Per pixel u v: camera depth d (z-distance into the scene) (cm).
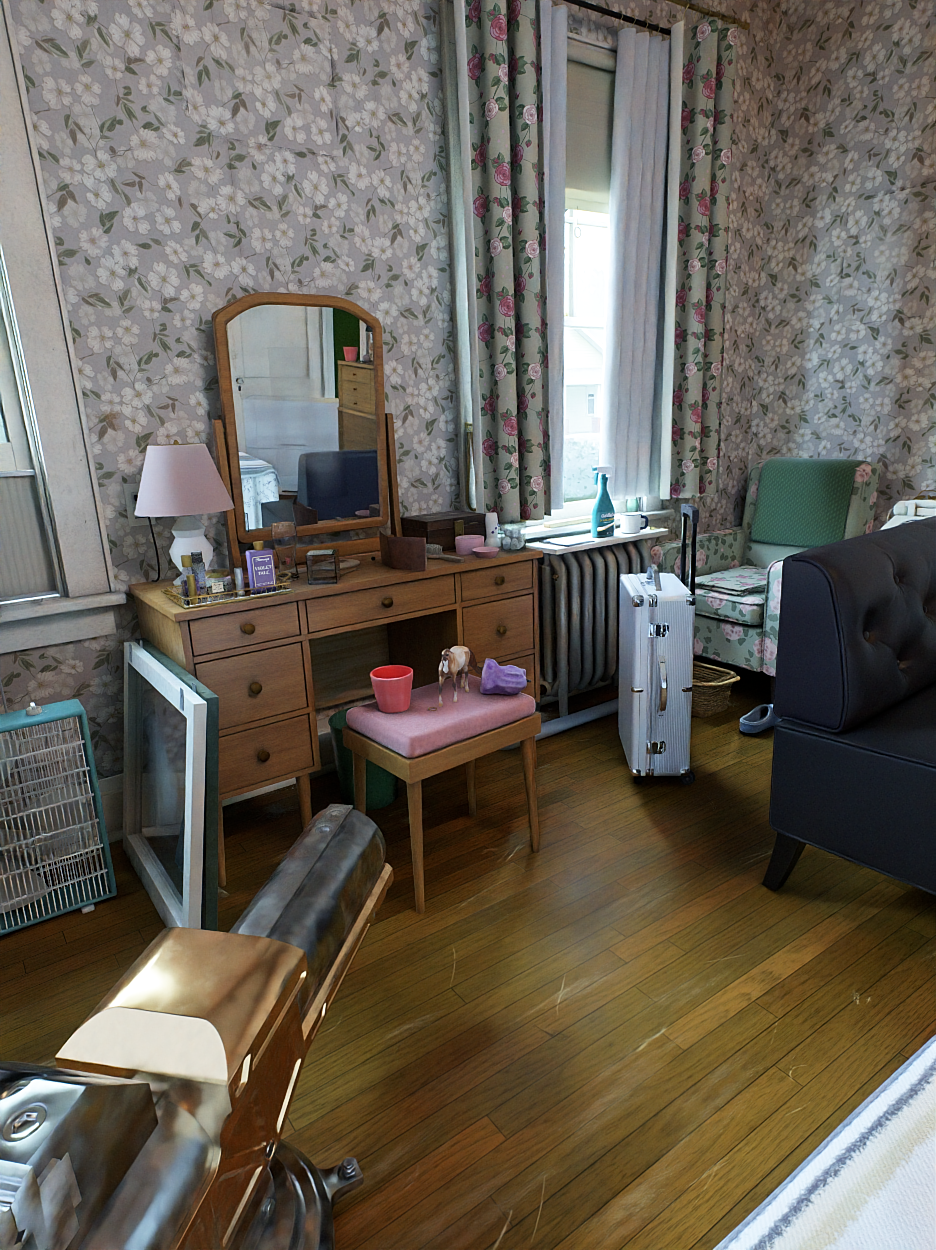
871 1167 54.5
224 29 208.0
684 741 237.4
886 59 294.4
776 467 340.2
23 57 185.4
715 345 299.0
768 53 324.0
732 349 347.1
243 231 219.5
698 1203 119.0
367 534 259.8
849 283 317.9
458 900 192.6
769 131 333.4
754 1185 121.4
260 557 192.9
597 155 279.9
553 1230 116.0
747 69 319.0
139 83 199.3
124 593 213.7
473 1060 145.6
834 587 164.9
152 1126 85.3
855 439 326.8
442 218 253.8
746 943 173.7
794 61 321.0
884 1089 61.4
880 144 300.5
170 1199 90.1
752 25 315.9
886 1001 156.3
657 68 274.6
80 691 217.8
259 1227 107.3
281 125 220.3
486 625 236.1
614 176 278.0
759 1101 135.3
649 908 186.7
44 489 204.6
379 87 234.1
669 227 285.5
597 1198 120.2
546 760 267.1
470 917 186.0
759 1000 157.4
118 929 188.2
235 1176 101.7
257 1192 108.8
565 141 260.2
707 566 343.8
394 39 234.1
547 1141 129.4
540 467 259.7
